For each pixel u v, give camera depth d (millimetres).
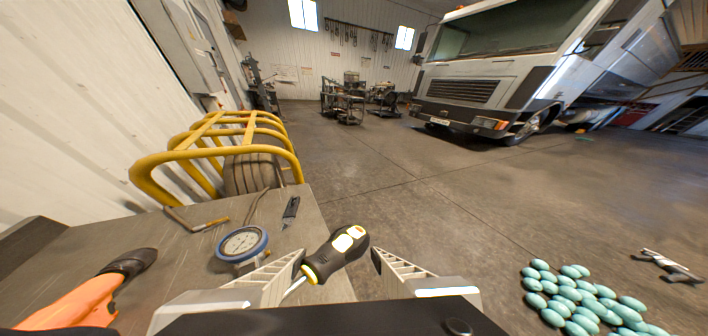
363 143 3108
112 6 714
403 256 1086
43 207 355
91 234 328
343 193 1661
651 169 2891
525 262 1107
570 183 2197
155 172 674
